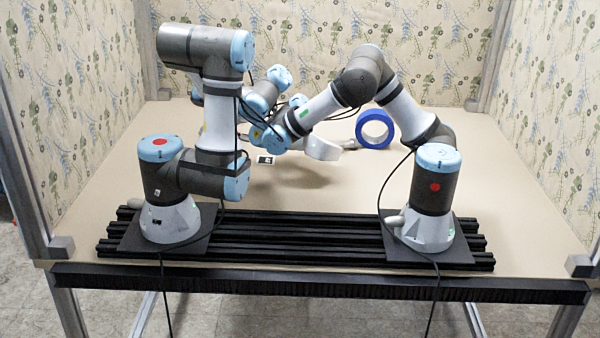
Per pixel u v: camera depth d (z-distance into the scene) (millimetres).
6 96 839
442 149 968
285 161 1383
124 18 1468
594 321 1977
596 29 1084
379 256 1006
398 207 1210
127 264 1006
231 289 1002
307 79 1703
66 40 1117
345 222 1110
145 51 1626
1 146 865
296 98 1107
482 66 1669
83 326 1159
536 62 1367
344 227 1118
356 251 1019
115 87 1421
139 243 1005
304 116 993
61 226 1099
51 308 1938
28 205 931
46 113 1042
